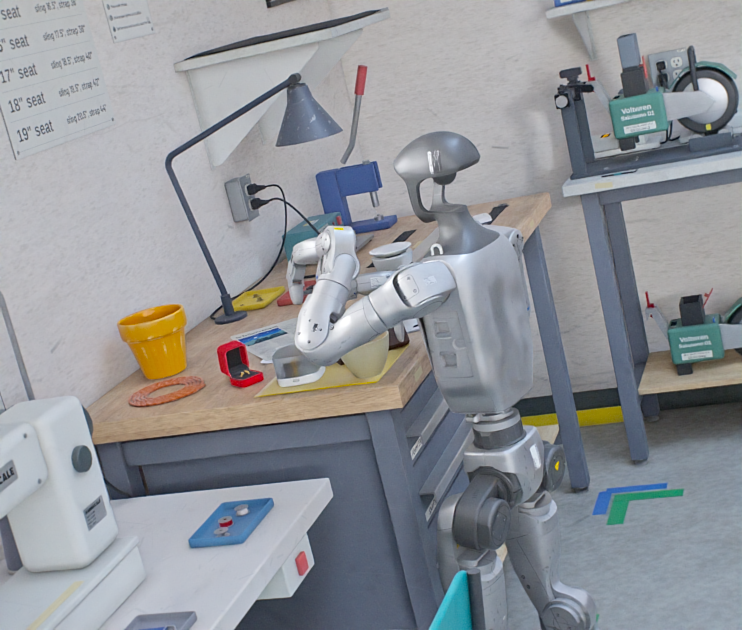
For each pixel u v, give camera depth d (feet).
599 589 11.126
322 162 13.667
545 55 13.987
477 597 6.052
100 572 6.635
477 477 7.688
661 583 10.986
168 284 10.237
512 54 14.080
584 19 13.614
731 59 13.479
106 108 9.699
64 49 9.271
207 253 10.295
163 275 10.183
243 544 7.212
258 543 7.178
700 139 12.606
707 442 13.614
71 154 9.193
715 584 10.768
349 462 8.375
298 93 9.642
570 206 14.386
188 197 10.752
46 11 9.121
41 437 6.520
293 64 10.772
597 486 13.173
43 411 6.614
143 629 6.416
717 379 13.130
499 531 7.541
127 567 6.892
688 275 14.248
